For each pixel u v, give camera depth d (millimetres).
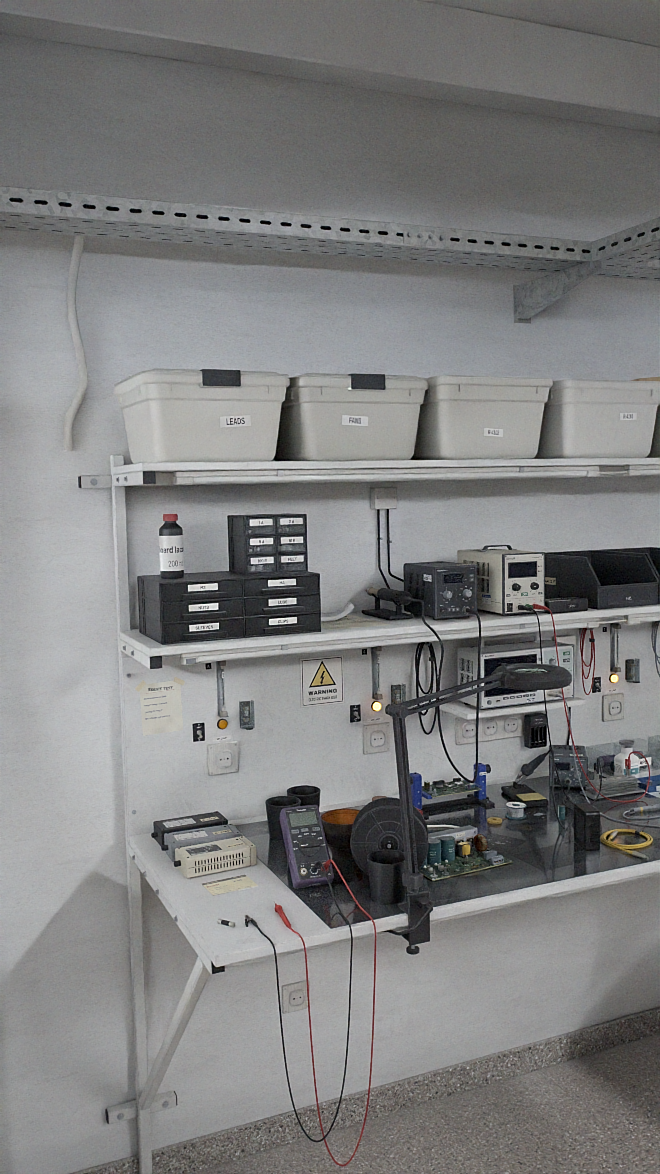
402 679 2836
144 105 2504
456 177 2864
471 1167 2742
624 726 3165
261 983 2801
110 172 2483
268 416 2340
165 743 2575
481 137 2887
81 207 2148
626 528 3193
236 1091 2795
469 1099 3046
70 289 2416
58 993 2577
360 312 2776
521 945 3146
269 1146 2831
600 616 2730
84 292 2478
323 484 2768
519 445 2622
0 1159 2548
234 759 2641
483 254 2579
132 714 2535
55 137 2426
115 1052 2648
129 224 2210
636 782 2805
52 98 2417
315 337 2728
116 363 2522
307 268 2705
